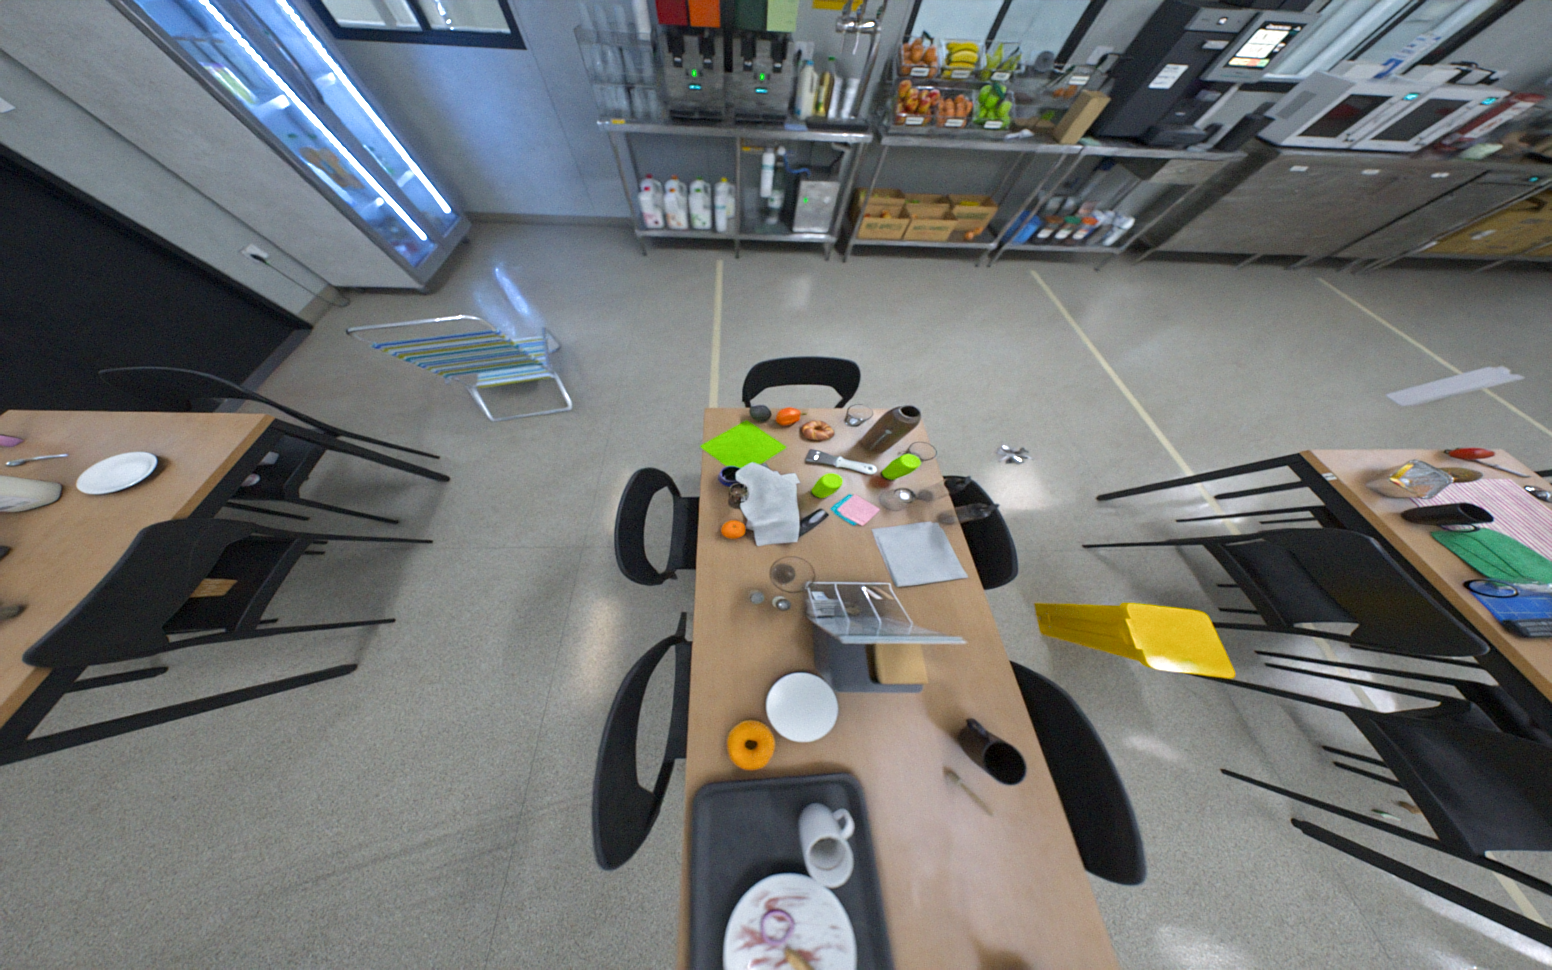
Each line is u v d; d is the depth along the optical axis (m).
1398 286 3.049
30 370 1.367
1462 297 2.998
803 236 2.662
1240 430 2.095
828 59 1.914
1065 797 0.703
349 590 1.434
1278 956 1.025
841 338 2.382
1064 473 1.881
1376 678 1.422
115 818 1.072
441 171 2.586
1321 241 2.792
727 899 0.574
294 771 1.144
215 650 1.307
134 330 1.603
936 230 2.622
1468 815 0.876
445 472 1.731
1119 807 0.624
